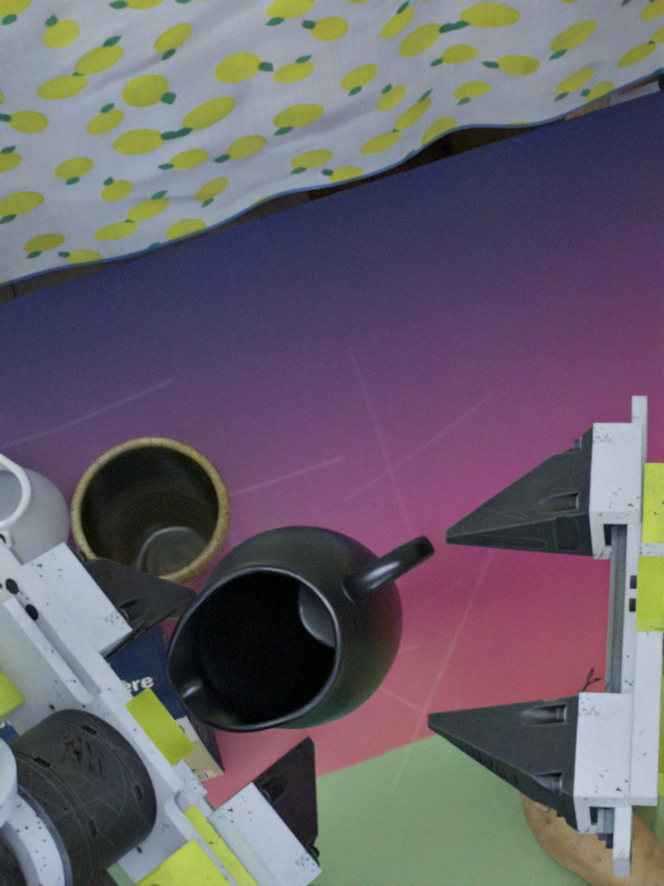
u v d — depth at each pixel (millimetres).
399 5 1007
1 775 587
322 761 1048
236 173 1119
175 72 992
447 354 1127
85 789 640
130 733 661
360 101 1082
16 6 893
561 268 1142
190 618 742
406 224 1158
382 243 1154
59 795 629
